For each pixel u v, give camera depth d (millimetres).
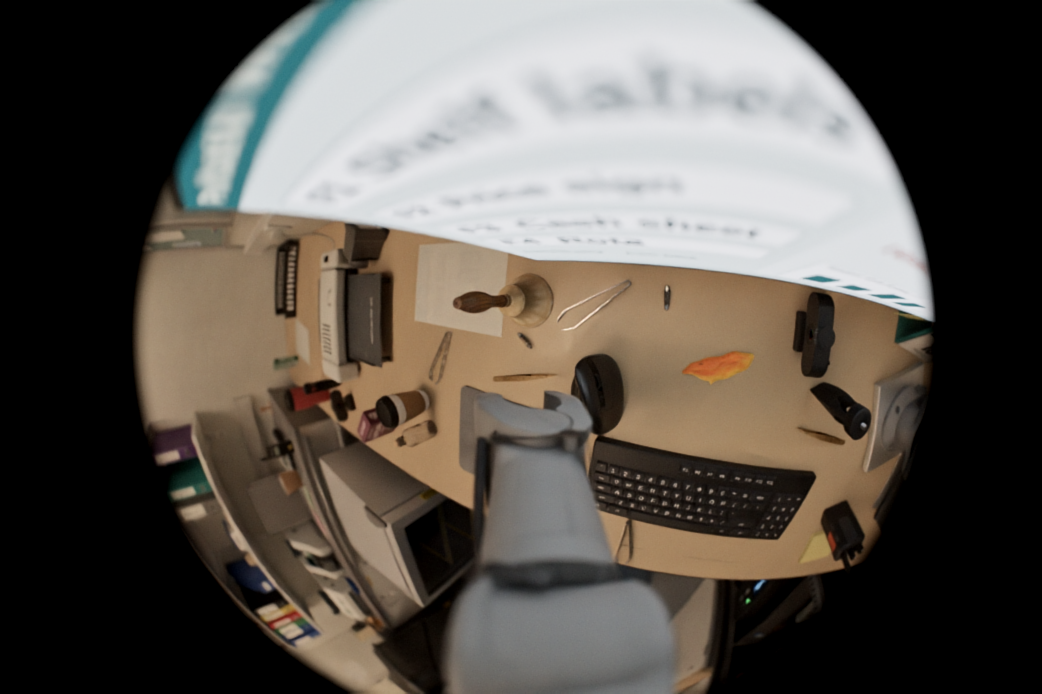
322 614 965
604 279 379
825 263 93
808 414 253
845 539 131
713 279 311
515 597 69
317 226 786
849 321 212
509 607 63
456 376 521
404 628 1133
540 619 57
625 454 371
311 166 52
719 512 305
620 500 379
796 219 61
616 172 66
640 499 363
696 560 335
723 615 520
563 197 93
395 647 823
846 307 213
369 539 670
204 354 672
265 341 1009
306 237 878
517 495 130
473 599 64
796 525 247
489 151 59
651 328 356
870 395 190
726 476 300
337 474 695
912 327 128
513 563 85
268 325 1020
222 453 717
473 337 492
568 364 416
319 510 830
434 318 531
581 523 109
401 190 84
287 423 809
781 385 275
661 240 141
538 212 114
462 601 63
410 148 54
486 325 474
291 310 945
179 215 252
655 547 371
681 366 342
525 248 220
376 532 617
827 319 191
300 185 62
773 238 88
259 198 60
